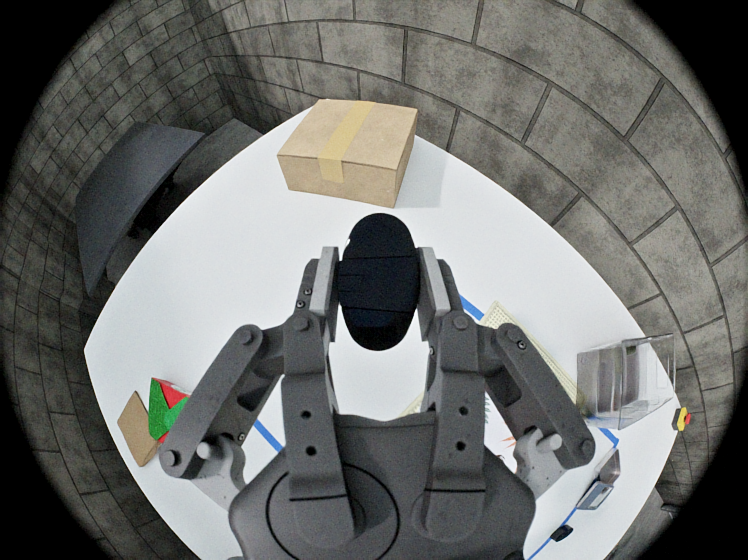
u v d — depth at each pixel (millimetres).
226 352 66
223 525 265
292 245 491
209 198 554
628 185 309
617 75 159
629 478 231
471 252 479
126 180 614
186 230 520
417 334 424
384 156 418
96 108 587
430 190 537
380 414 376
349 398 387
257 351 68
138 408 338
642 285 401
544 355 396
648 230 314
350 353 414
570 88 275
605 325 410
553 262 470
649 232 314
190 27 753
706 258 155
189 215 538
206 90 1426
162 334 422
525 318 427
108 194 604
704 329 189
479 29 302
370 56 563
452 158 579
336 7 423
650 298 387
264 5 490
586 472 284
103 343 402
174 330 426
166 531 348
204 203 549
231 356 65
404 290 100
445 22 333
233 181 570
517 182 594
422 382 394
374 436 53
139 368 388
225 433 61
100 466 313
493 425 352
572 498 263
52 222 606
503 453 330
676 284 279
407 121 463
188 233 516
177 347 413
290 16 522
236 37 774
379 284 100
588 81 227
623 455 273
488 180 552
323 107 494
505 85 392
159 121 1262
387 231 97
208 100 1528
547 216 588
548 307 433
